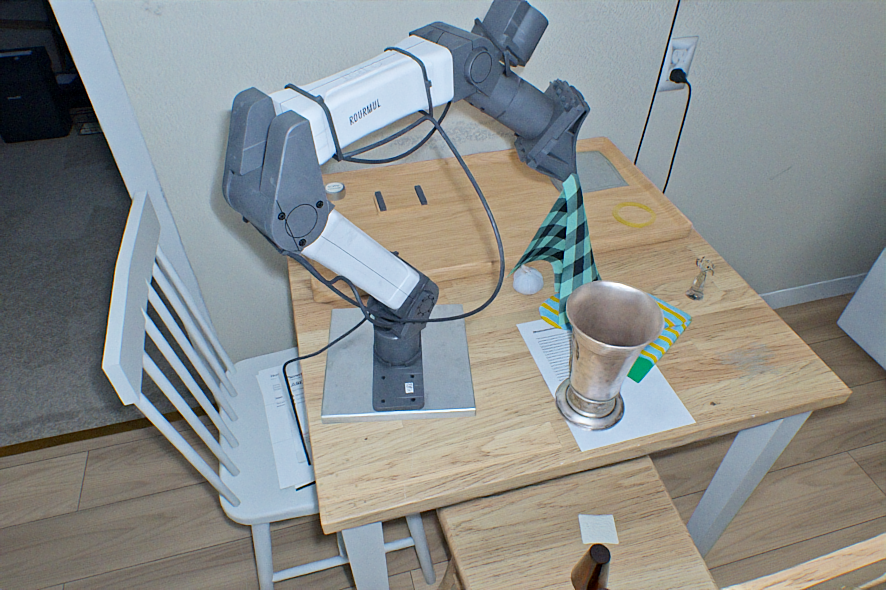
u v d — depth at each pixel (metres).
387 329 0.803
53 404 1.728
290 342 1.542
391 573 1.380
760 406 0.823
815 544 1.434
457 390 0.820
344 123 0.555
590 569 0.867
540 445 0.776
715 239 1.719
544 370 0.869
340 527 0.712
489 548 0.962
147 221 0.940
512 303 0.973
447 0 1.081
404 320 0.753
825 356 1.874
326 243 0.612
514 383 0.851
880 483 1.553
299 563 1.396
